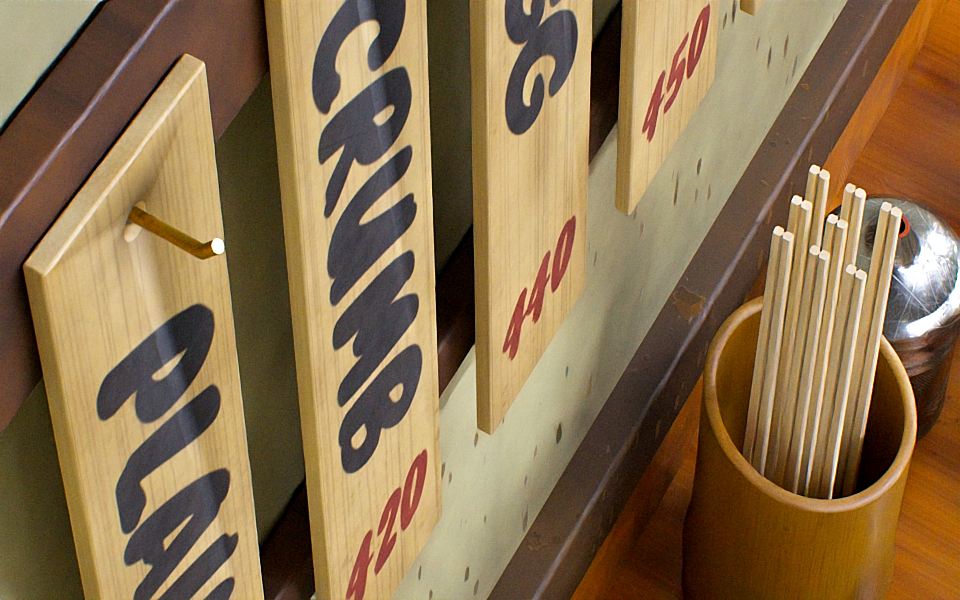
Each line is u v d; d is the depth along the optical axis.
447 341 0.982
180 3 0.701
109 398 0.726
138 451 0.753
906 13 1.435
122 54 0.687
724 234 1.315
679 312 1.291
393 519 0.951
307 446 0.872
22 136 0.673
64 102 0.679
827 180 1.158
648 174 1.072
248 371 0.874
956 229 1.446
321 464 0.875
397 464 0.936
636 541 1.339
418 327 0.909
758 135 1.334
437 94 0.933
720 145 1.279
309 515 0.899
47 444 0.765
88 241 0.685
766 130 1.344
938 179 1.464
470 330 0.999
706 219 1.305
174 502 0.785
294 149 0.775
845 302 1.143
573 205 1.005
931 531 1.348
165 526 0.785
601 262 1.177
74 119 0.676
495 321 0.974
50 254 0.675
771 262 1.154
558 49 0.934
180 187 0.720
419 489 0.964
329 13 0.763
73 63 0.686
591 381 1.230
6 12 0.660
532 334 1.015
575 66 0.955
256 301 0.859
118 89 0.687
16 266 0.674
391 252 0.865
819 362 1.205
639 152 1.052
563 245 1.011
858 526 1.219
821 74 1.368
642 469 1.289
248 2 0.736
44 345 0.692
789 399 1.204
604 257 1.178
